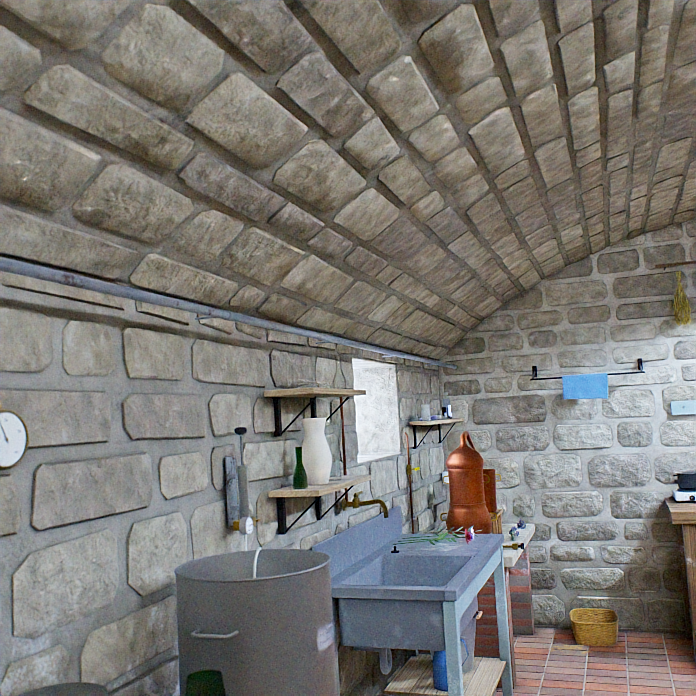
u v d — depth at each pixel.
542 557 5.286
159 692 2.004
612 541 5.154
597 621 5.098
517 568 5.157
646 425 5.115
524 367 5.412
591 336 5.269
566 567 5.243
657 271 5.171
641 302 5.192
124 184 1.692
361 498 3.693
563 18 2.044
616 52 2.358
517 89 2.357
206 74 1.559
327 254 2.739
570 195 3.719
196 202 1.952
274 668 1.774
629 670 4.332
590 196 3.819
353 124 2.060
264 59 1.621
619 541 5.139
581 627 4.814
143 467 2.023
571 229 4.343
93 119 1.476
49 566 1.668
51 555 1.677
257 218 2.189
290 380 2.995
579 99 2.624
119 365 1.987
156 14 1.355
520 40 2.077
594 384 5.071
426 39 1.864
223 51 1.544
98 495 1.836
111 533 1.889
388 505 4.102
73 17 1.252
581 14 2.058
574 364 5.301
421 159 2.520
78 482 1.771
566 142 2.992
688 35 2.401
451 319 4.885
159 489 2.113
